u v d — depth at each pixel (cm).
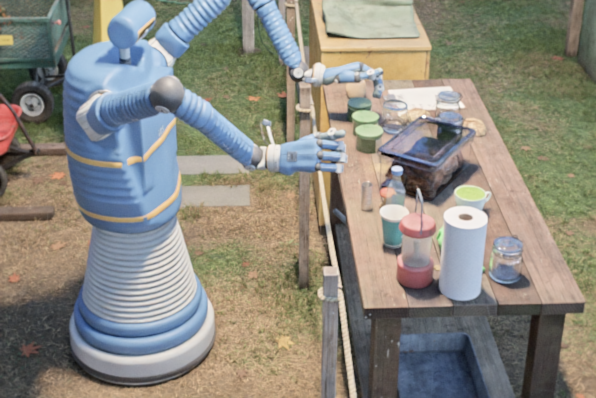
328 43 457.9
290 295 449.4
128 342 391.7
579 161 568.2
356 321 393.9
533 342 309.4
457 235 287.1
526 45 732.5
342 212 456.8
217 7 388.9
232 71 684.5
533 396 315.3
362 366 369.7
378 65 459.7
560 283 304.0
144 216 373.4
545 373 311.6
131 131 360.9
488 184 359.6
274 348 419.3
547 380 312.9
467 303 294.6
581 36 695.3
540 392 314.8
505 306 294.9
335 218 458.0
